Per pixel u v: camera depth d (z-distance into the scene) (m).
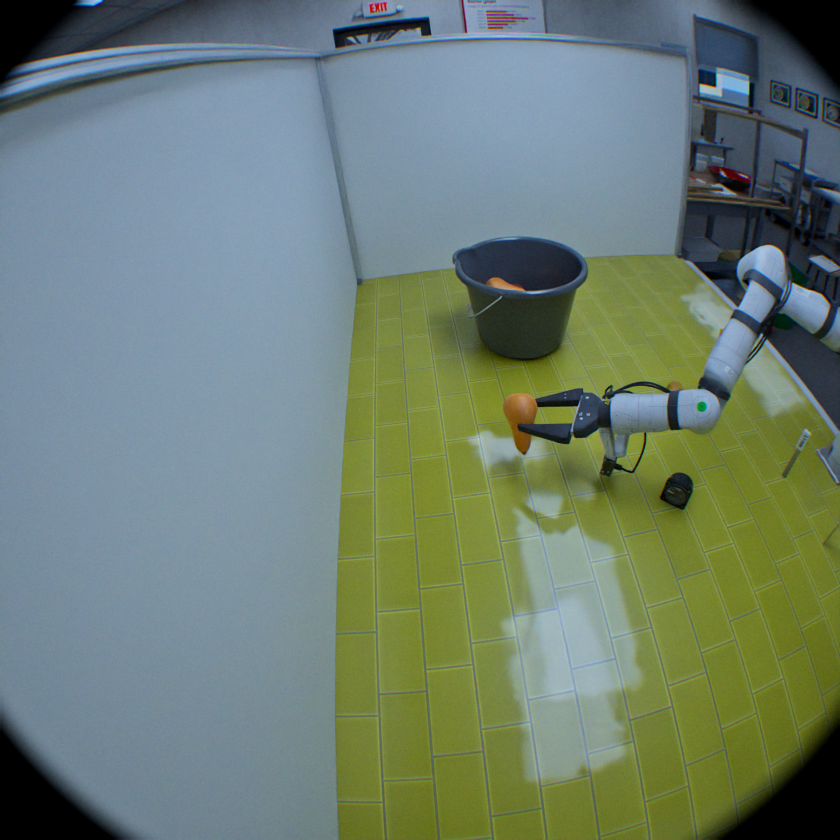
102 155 0.254
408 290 1.620
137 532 0.286
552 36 1.117
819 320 0.665
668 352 1.226
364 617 0.785
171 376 0.369
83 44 2.768
